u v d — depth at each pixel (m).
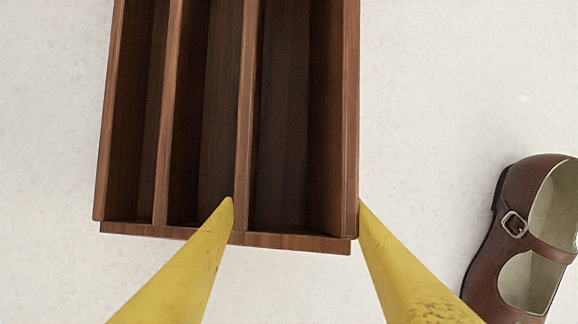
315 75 0.273
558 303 0.320
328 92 0.207
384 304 0.116
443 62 0.344
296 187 0.314
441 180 0.330
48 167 0.318
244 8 0.201
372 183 0.327
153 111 0.317
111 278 0.308
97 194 0.243
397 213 0.325
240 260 0.314
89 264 0.309
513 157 0.335
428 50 0.345
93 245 0.311
